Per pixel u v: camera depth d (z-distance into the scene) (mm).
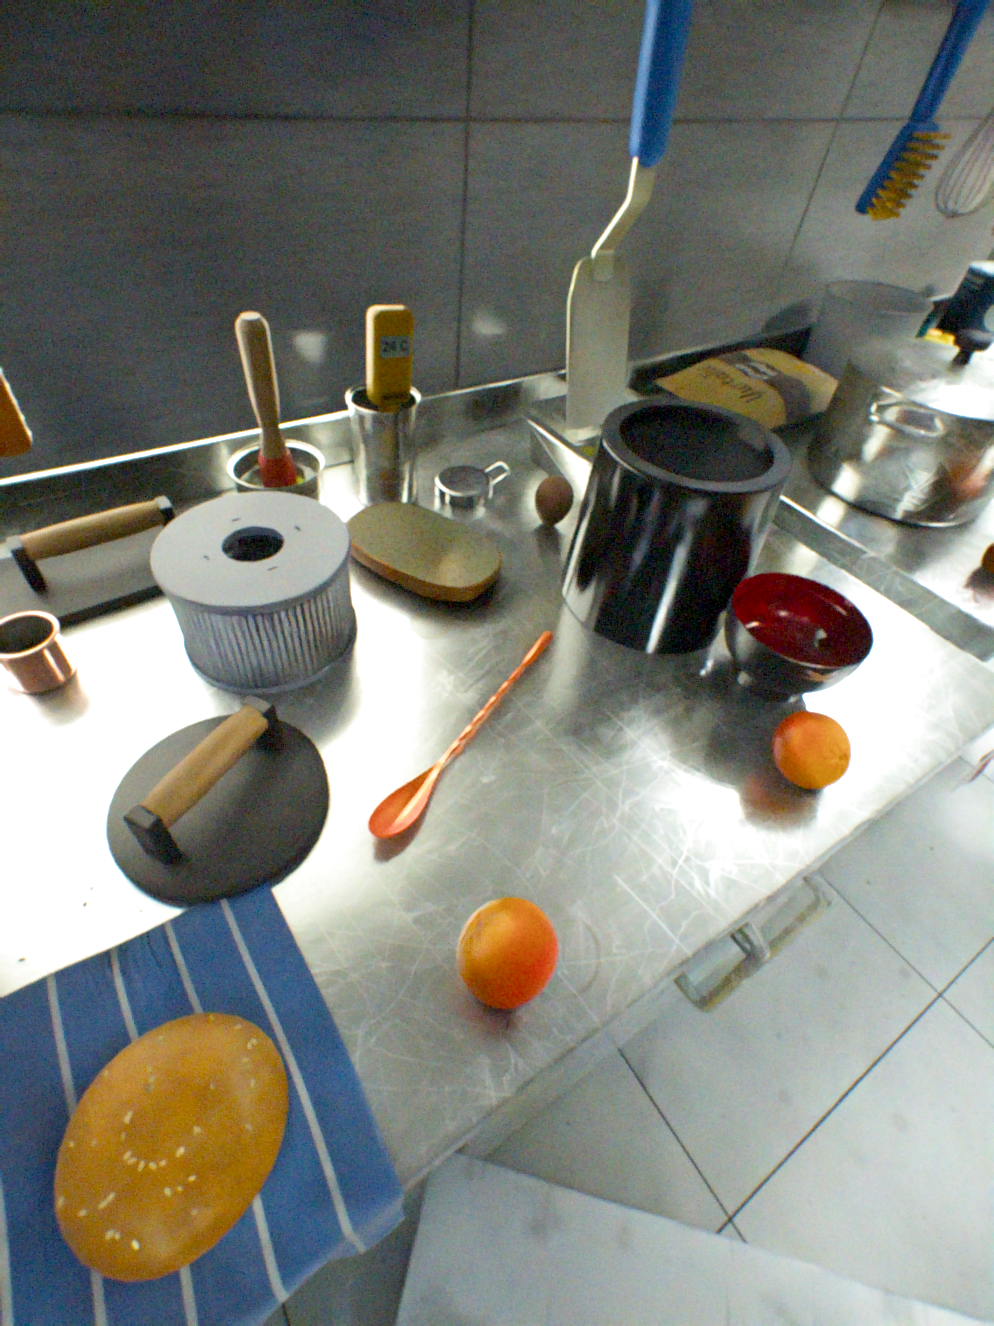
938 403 686
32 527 627
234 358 653
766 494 487
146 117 508
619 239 560
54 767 455
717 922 413
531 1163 1010
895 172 715
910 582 698
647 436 545
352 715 508
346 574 521
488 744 499
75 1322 273
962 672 596
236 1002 360
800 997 1214
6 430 377
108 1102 305
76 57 469
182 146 529
